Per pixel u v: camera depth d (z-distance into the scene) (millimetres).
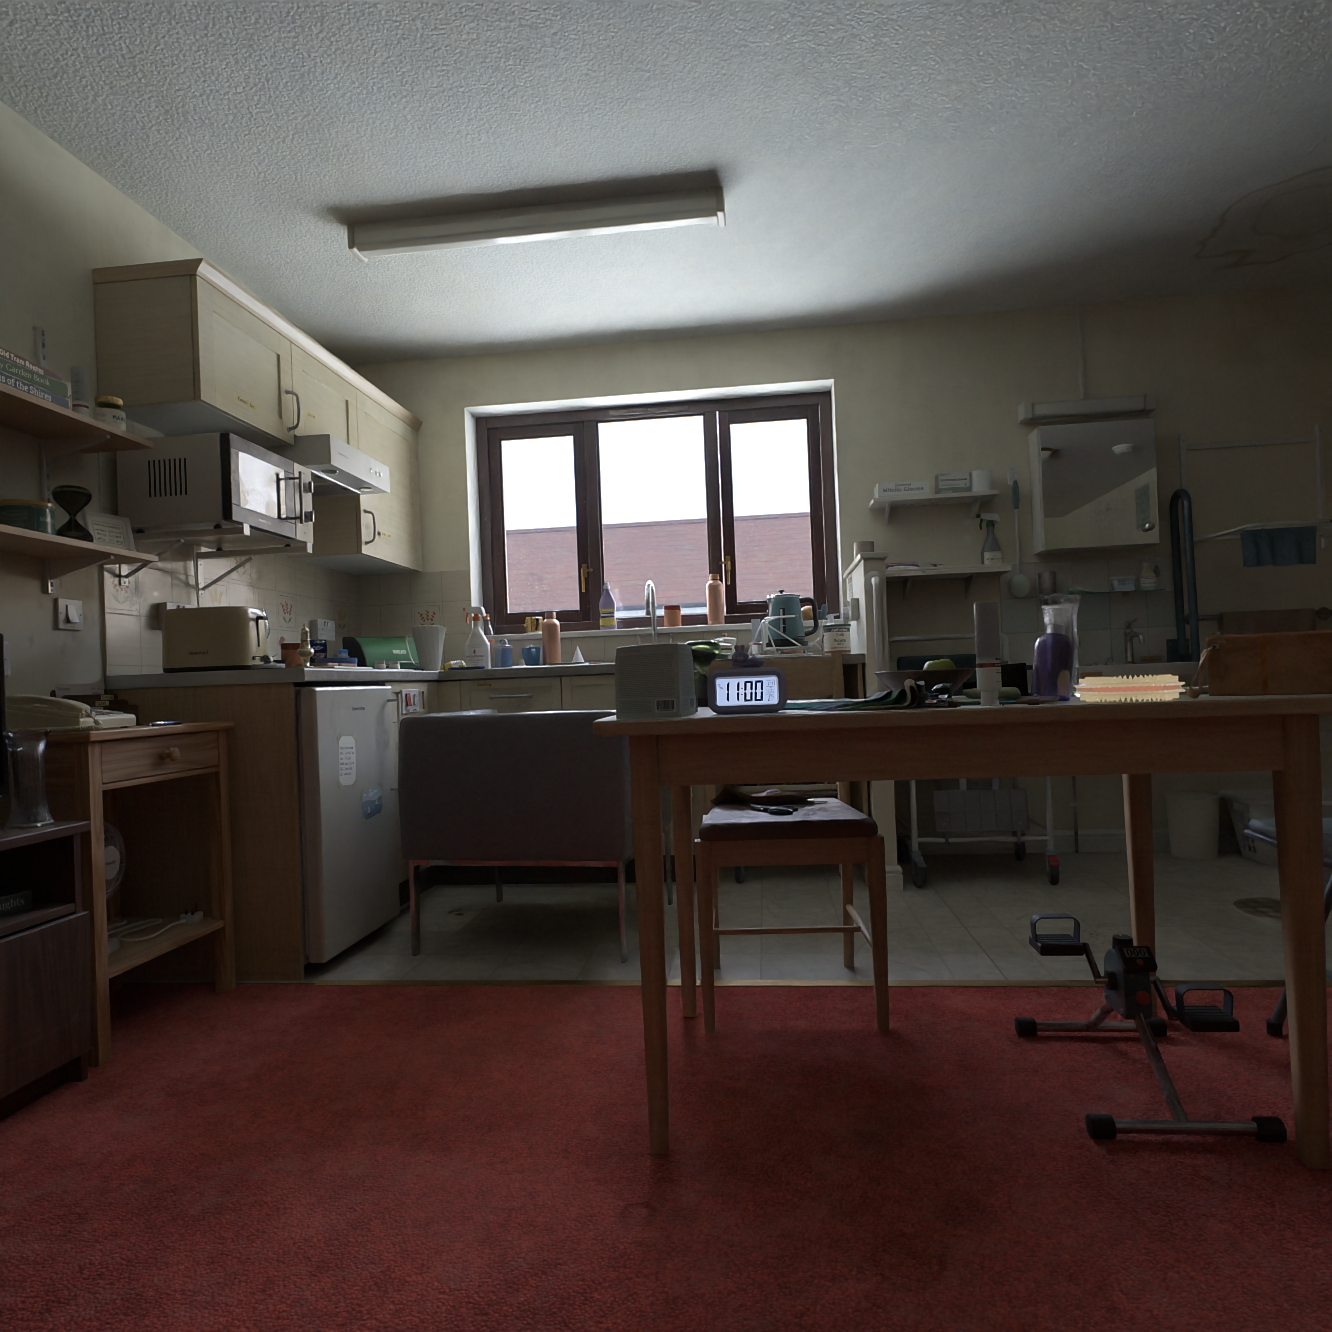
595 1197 1369
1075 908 2894
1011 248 3259
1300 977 1364
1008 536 3820
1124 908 2871
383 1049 1971
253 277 3255
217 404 2588
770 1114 1609
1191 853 3536
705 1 2017
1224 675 1460
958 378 3845
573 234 2876
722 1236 1261
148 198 2719
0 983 1655
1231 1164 1392
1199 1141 1462
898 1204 1321
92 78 2188
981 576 3804
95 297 2548
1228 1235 1220
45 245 2382
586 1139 1546
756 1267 1192
